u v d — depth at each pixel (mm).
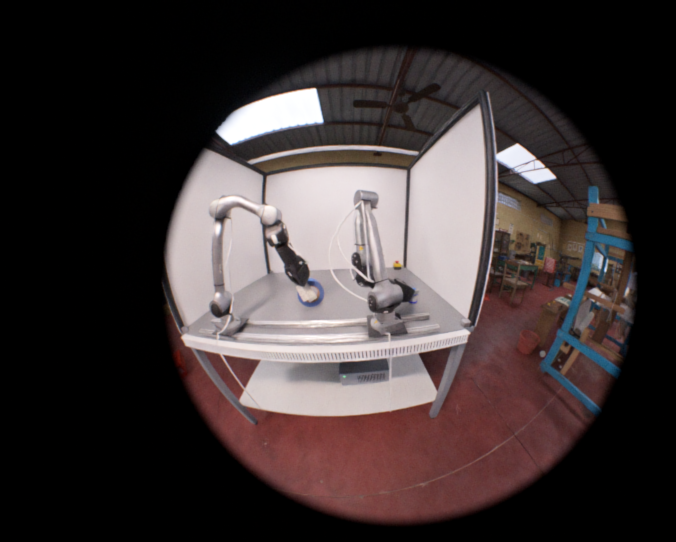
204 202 360
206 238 436
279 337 412
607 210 399
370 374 900
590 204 532
